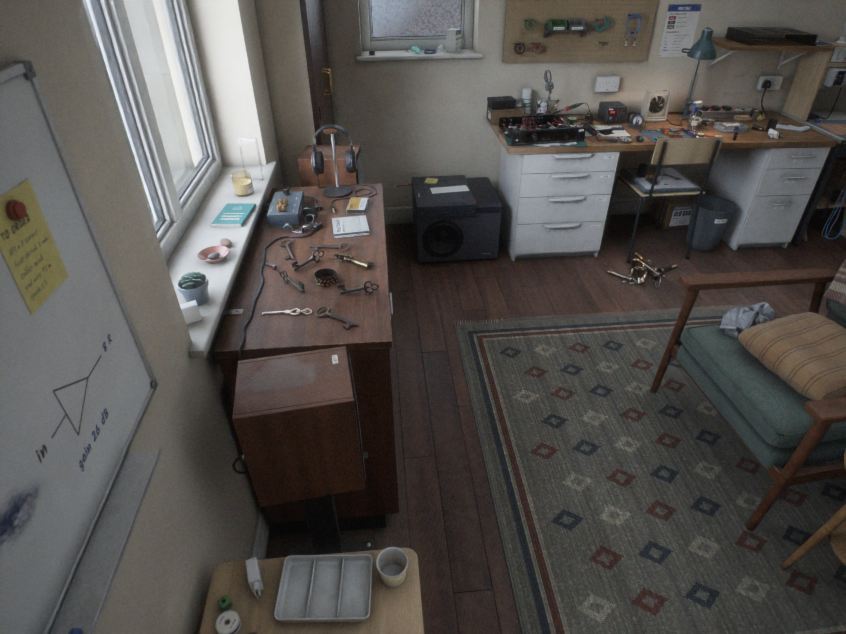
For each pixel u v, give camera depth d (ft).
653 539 6.041
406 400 7.901
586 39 10.522
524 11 10.133
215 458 4.623
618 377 8.245
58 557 2.320
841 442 5.790
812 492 6.505
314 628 3.769
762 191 10.642
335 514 4.835
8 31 2.225
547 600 5.500
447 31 10.441
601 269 10.877
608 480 6.706
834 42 10.521
